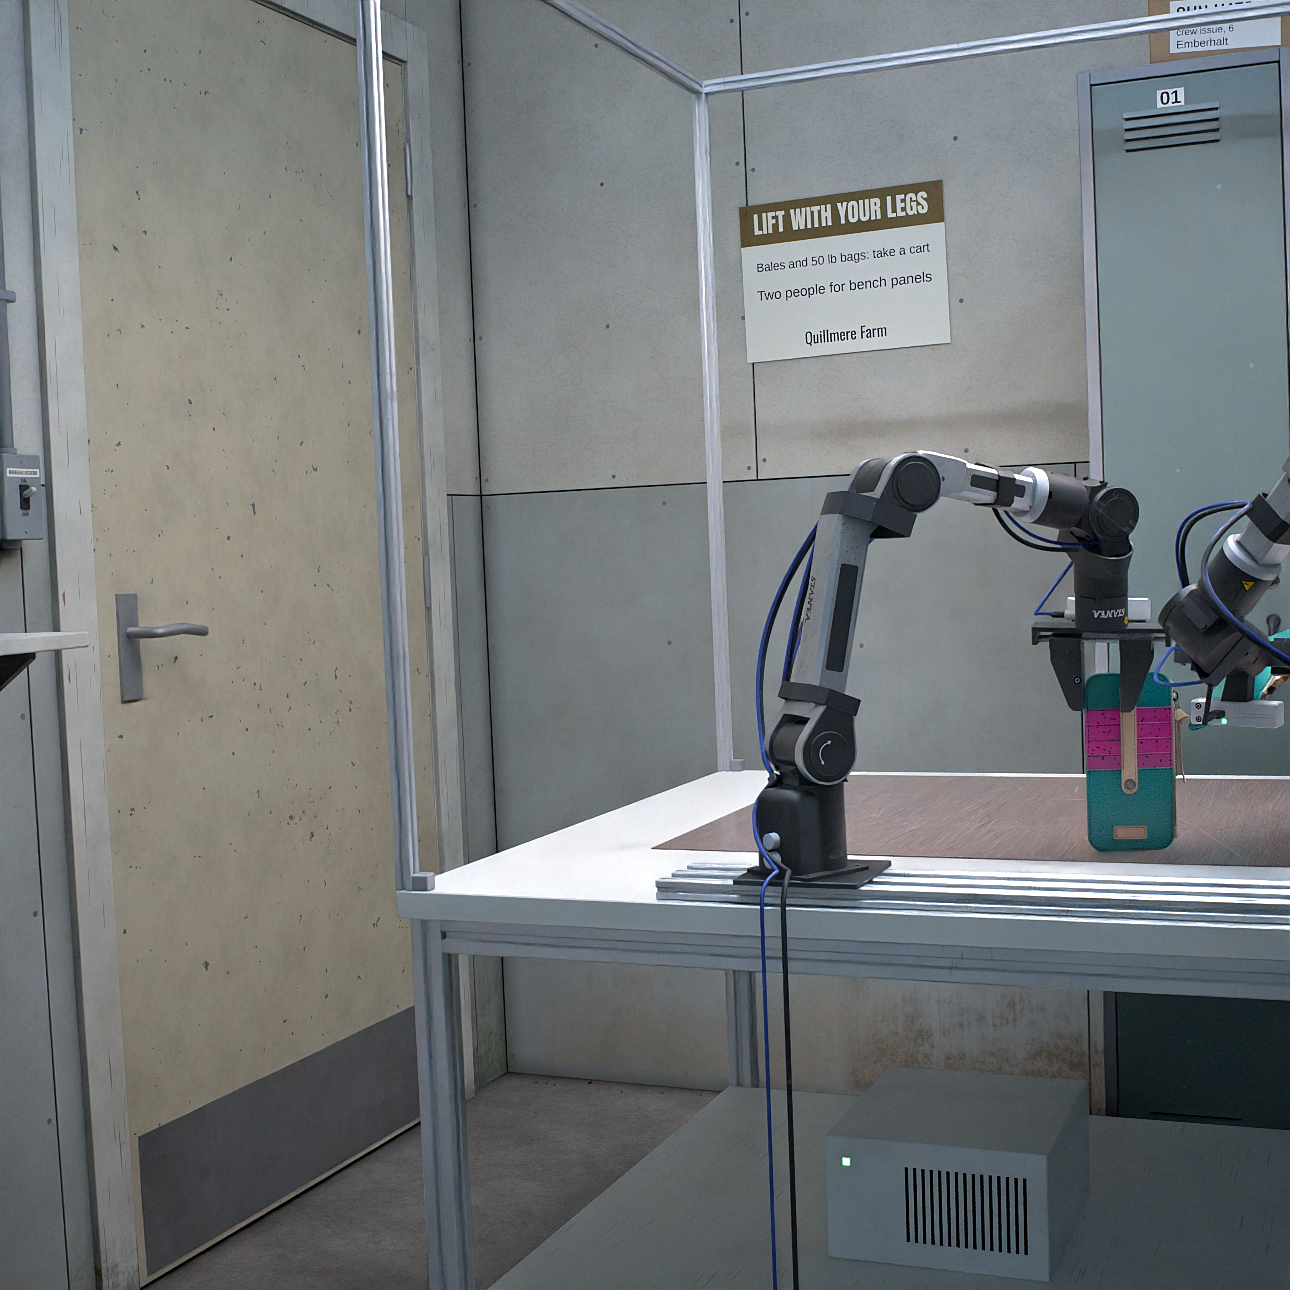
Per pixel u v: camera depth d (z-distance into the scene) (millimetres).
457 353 3596
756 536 3441
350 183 3232
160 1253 2692
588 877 1954
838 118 3320
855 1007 3422
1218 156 2627
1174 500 2686
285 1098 3001
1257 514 1642
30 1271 2443
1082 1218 2210
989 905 1679
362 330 3264
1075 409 3181
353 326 3236
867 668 3369
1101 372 2718
